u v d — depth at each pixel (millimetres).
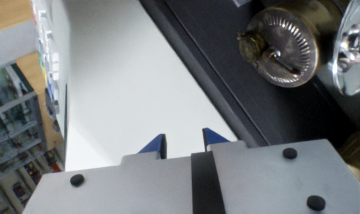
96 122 217
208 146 160
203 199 102
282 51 186
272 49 188
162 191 125
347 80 187
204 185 111
